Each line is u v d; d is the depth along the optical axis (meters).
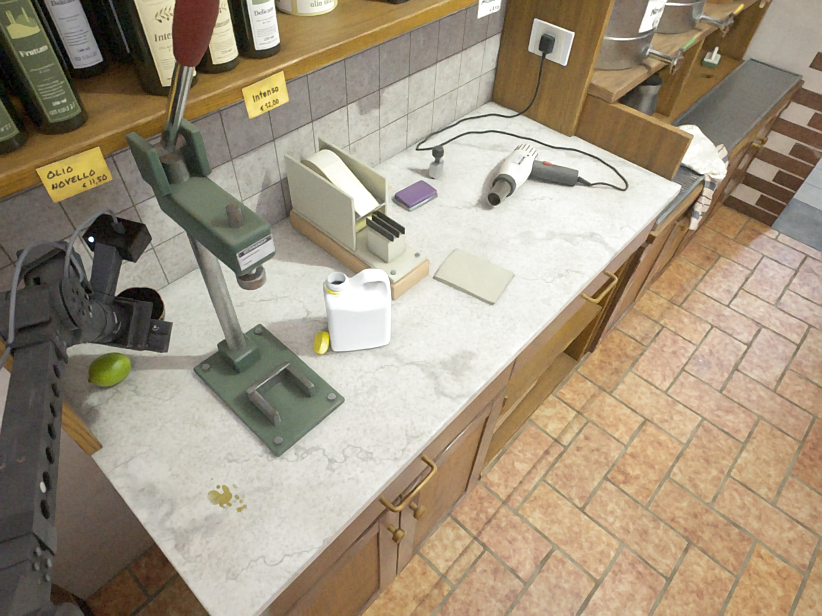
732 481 1.850
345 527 0.837
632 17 1.385
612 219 1.323
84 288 0.691
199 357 1.005
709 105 2.077
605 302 1.754
